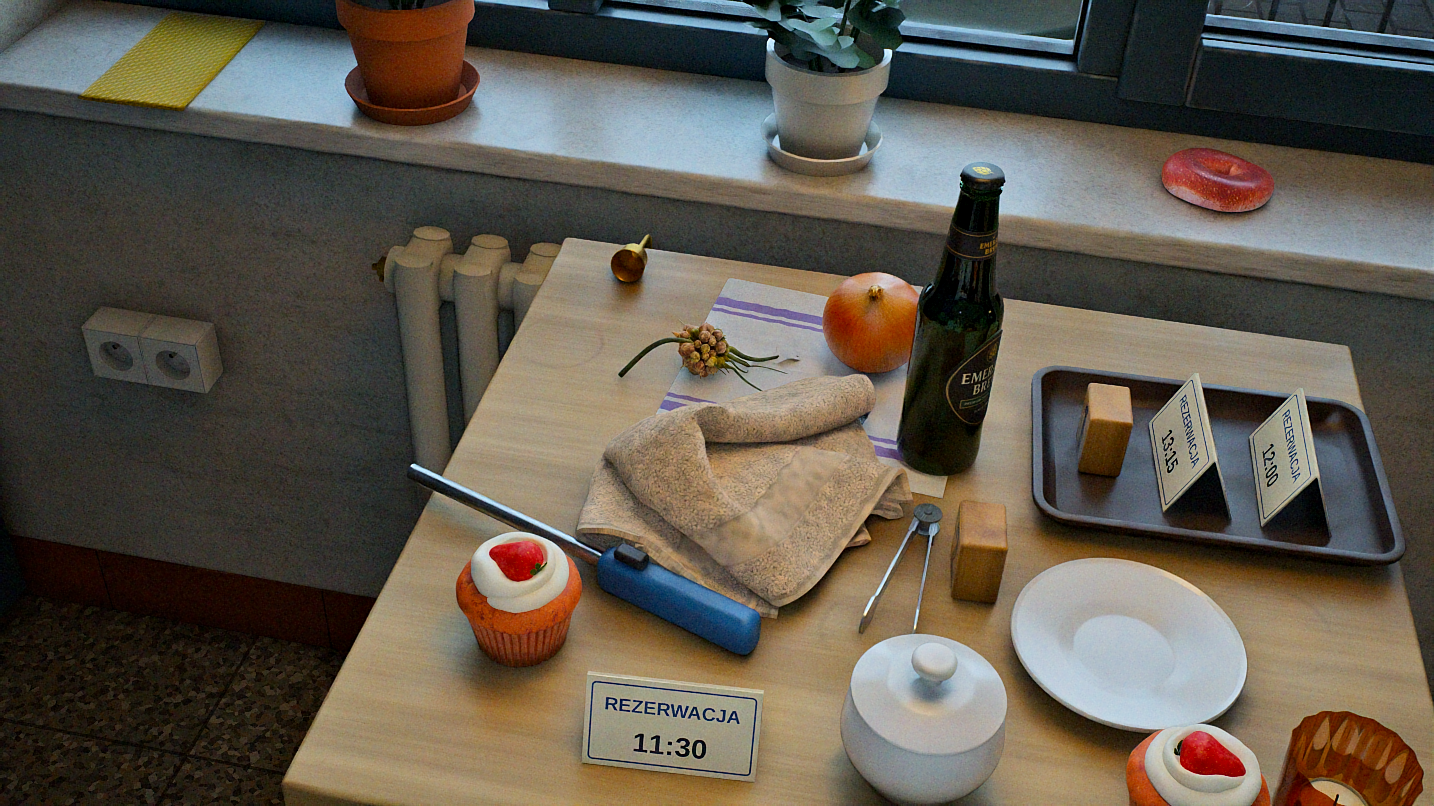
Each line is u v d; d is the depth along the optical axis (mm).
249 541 1832
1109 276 1378
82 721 1815
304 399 1671
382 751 867
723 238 1436
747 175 1345
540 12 1490
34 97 1433
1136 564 985
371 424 1674
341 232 1521
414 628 943
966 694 816
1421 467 1437
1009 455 1098
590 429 1103
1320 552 999
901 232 1393
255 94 1432
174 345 1602
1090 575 979
